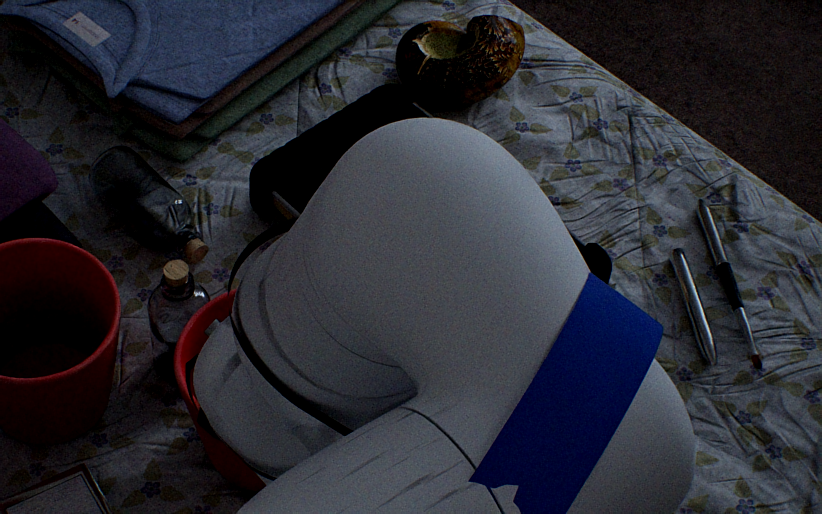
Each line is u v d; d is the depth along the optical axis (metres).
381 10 1.298
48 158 1.226
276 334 0.659
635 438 0.551
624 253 1.187
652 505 0.560
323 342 0.623
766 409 1.114
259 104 1.251
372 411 0.675
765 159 1.985
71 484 1.052
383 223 0.564
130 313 1.147
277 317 0.651
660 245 1.192
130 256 1.175
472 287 0.554
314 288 0.601
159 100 1.192
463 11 1.323
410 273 0.560
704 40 2.098
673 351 1.139
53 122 1.246
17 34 1.286
